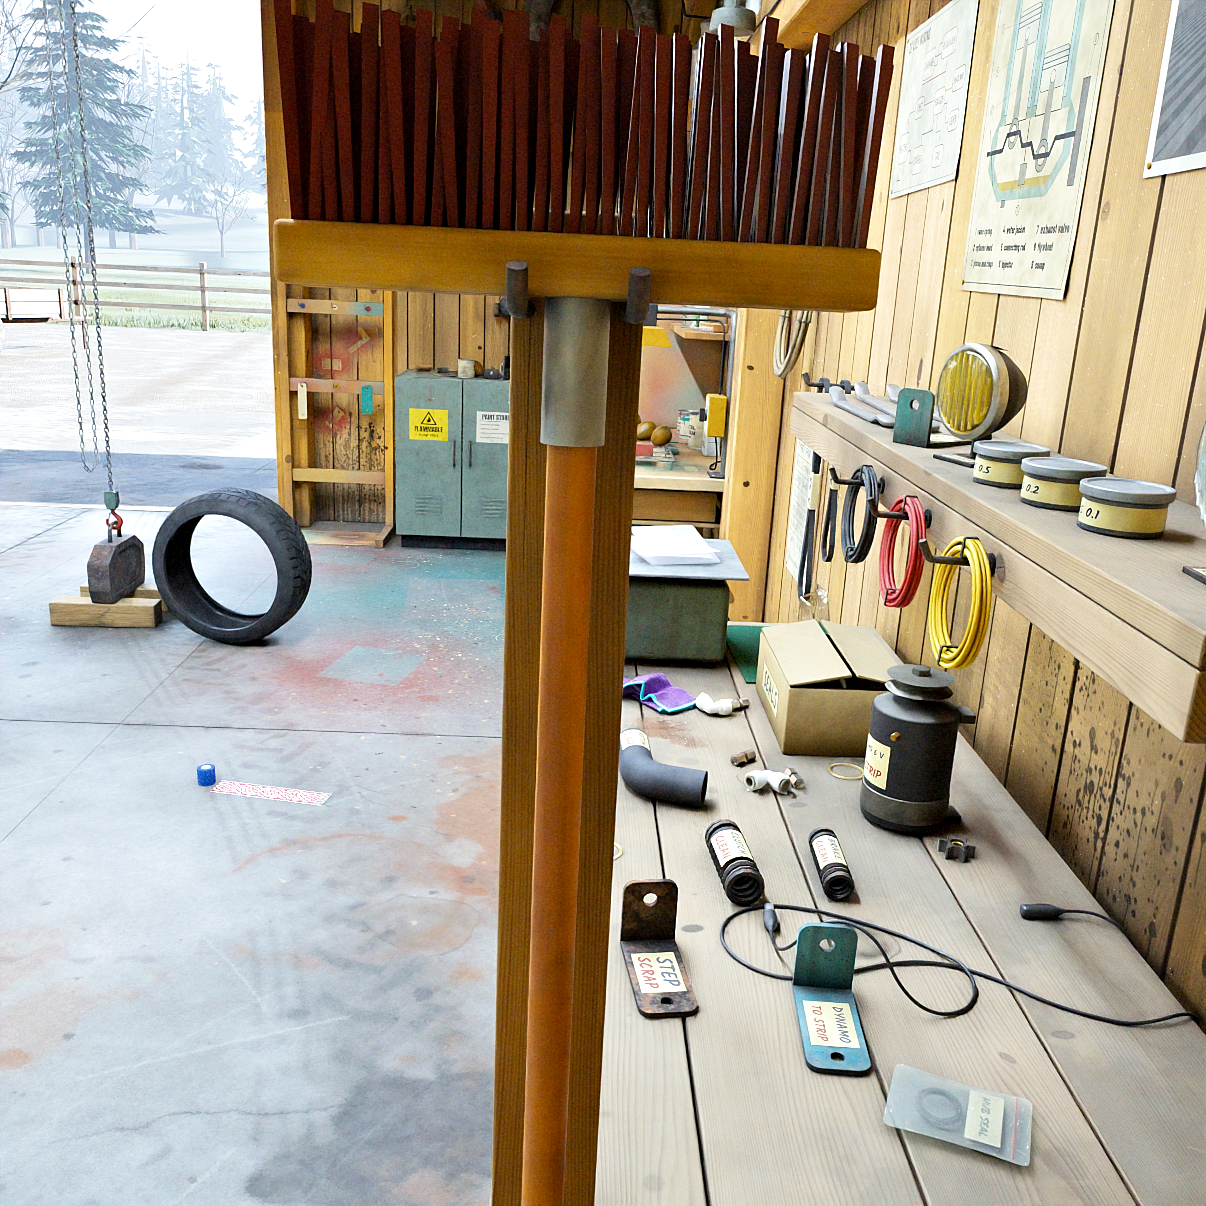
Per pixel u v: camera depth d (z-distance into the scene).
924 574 1.973
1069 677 1.388
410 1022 2.321
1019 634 1.546
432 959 2.534
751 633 2.107
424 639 4.669
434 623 4.881
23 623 4.620
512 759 0.668
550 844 0.602
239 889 2.774
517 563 0.633
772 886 1.243
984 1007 1.052
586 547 0.568
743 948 1.126
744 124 0.516
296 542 4.392
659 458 4.052
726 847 1.239
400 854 2.974
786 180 0.512
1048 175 1.504
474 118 0.499
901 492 1.354
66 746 3.513
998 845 1.360
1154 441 1.209
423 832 3.094
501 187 0.510
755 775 1.464
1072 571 0.885
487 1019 2.342
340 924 2.649
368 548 6.083
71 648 4.363
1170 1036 1.024
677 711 1.726
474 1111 2.087
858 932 1.164
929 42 2.054
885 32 2.380
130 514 6.583
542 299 0.592
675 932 1.148
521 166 0.509
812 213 0.516
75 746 3.516
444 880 2.860
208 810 3.157
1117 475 1.288
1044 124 1.522
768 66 0.492
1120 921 1.240
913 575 1.204
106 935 2.563
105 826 3.042
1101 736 1.302
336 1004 2.366
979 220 1.760
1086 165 1.393
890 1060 0.974
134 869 2.839
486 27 0.479
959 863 1.313
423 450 5.938
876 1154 0.868
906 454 1.364
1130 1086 0.957
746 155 0.521
